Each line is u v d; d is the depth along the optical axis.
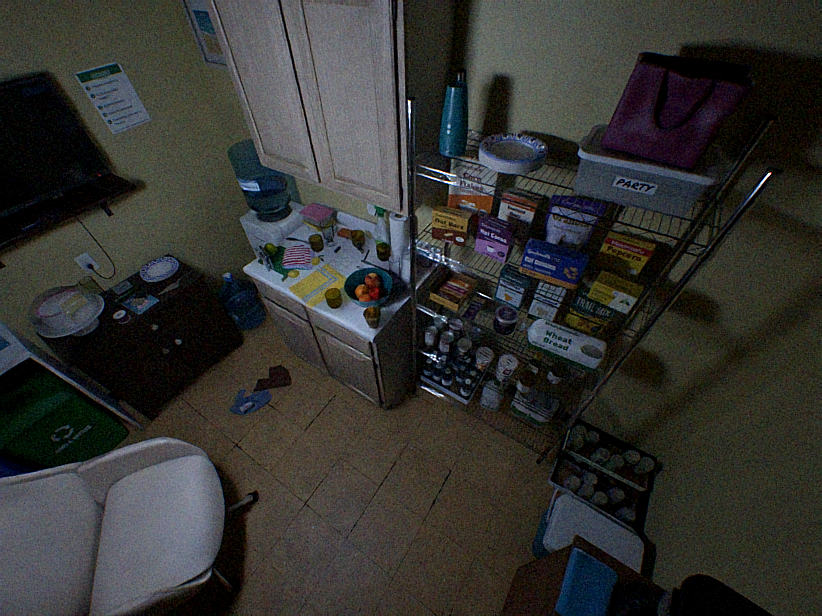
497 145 1.164
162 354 2.155
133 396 2.105
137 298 2.021
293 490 2.008
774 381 1.323
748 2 0.797
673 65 0.850
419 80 1.117
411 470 2.064
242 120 2.106
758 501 1.137
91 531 1.426
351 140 1.301
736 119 0.929
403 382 2.283
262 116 1.494
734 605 0.715
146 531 1.467
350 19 1.009
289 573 1.752
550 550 1.553
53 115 1.516
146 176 2.024
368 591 1.697
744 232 1.077
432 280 1.854
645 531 1.727
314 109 1.304
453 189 1.439
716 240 0.828
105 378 1.923
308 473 2.068
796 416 1.147
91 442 2.050
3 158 1.445
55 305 1.742
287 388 2.450
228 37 1.313
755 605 0.714
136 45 1.757
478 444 2.155
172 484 1.590
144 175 2.013
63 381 1.869
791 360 1.240
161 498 1.550
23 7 1.419
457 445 2.154
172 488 1.578
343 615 1.640
